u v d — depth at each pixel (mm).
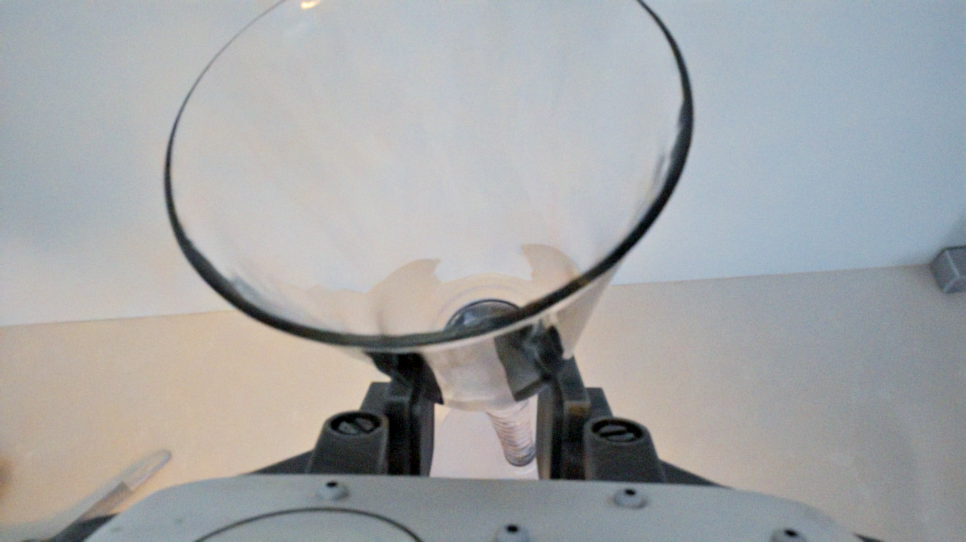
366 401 147
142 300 573
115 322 596
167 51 359
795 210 499
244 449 527
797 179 468
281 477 93
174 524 81
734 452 500
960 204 500
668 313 564
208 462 523
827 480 485
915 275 566
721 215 501
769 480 487
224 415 543
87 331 594
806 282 570
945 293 556
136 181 445
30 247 503
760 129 425
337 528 78
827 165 457
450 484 92
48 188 448
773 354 538
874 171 464
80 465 529
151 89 380
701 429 510
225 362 568
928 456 489
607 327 561
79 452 535
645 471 110
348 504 85
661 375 535
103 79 373
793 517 87
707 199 484
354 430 123
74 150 419
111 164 430
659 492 92
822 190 480
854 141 438
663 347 548
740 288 571
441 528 79
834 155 449
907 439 496
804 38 367
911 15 357
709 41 366
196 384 559
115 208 468
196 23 345
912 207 501
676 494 91
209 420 542
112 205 465
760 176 464
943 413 504
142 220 480
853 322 548
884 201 494
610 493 91
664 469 122
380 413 129
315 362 562
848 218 510
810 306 558
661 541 78
